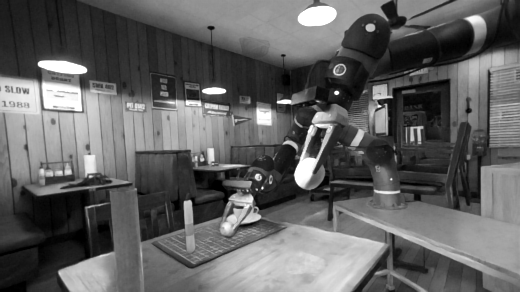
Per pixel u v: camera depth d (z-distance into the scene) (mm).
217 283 635
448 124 4539
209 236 957
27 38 2806
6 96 2681
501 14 557
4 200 2668
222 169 3553
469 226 1027
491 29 592
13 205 2715
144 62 3740
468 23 597
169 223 1463
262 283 627
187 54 4289
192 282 645
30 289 2026
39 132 2862
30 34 2824
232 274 677
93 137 3246
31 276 1985
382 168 1352
